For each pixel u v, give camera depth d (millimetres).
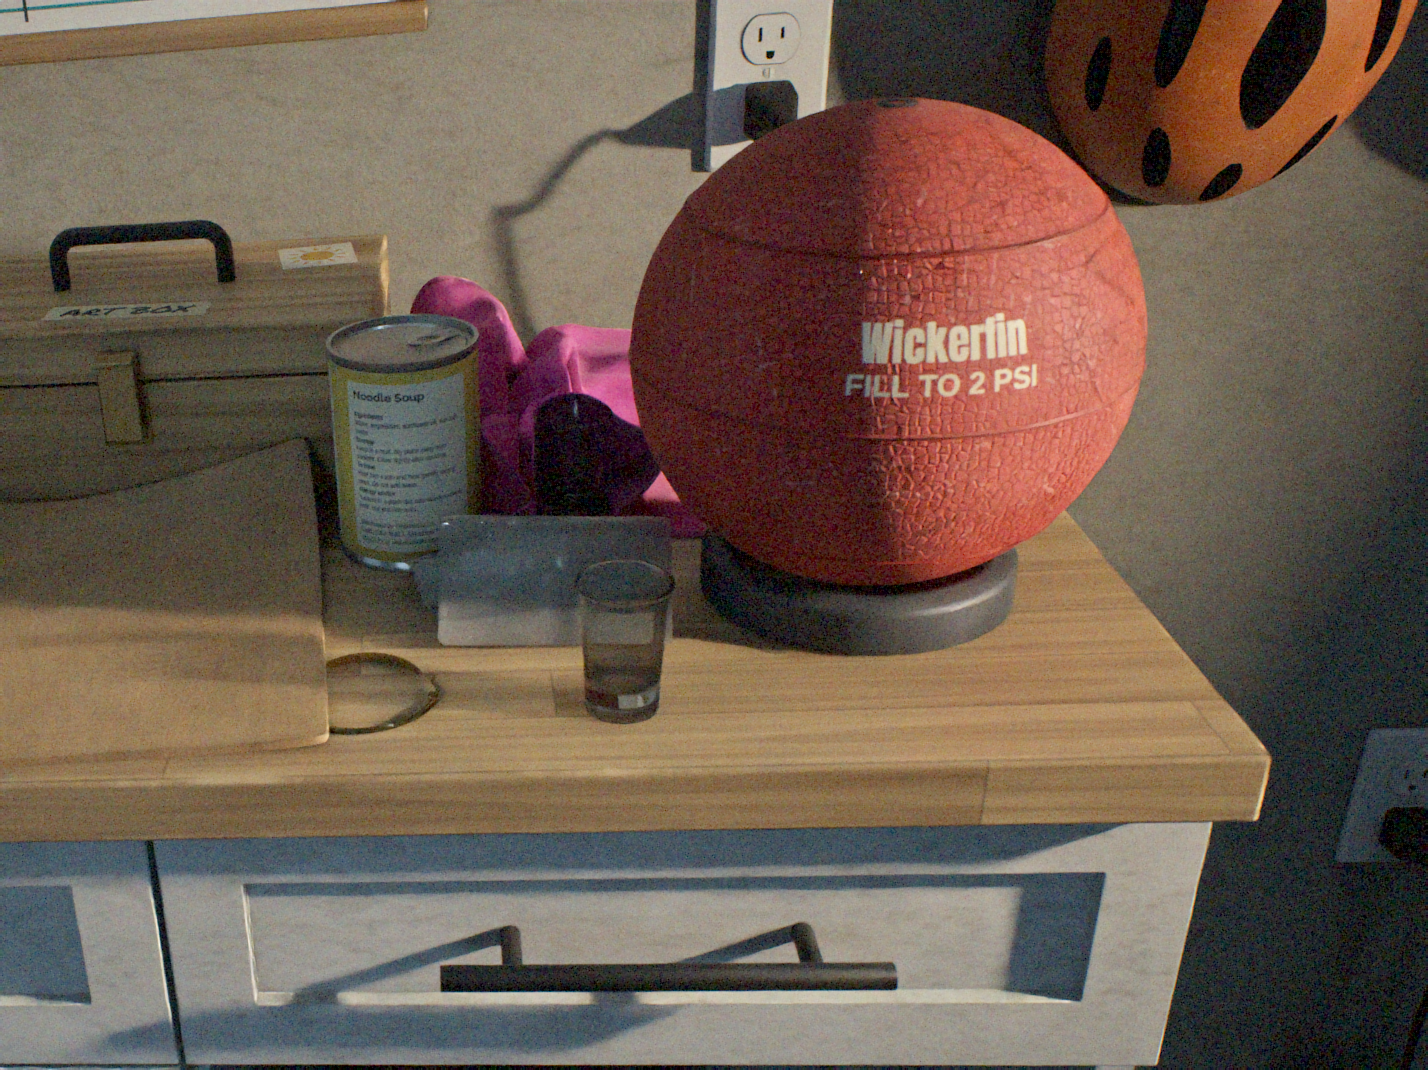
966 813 640
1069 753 628
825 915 706
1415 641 1100
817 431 631
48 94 1018
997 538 659
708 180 698
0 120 1029
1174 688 661
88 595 821
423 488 799
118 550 864
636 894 711
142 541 868
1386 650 1106
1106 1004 704
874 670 695
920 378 610
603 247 1029
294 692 712
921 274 607
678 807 652
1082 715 650
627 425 846
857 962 682
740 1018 728
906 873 682
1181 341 1020
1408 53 929
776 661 709
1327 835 1179
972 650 702
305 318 864
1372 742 1132
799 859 684
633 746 661
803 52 955
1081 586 742
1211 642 1116
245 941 736
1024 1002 708
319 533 872
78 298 939
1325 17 810
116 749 689
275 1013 755
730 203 662
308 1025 756
